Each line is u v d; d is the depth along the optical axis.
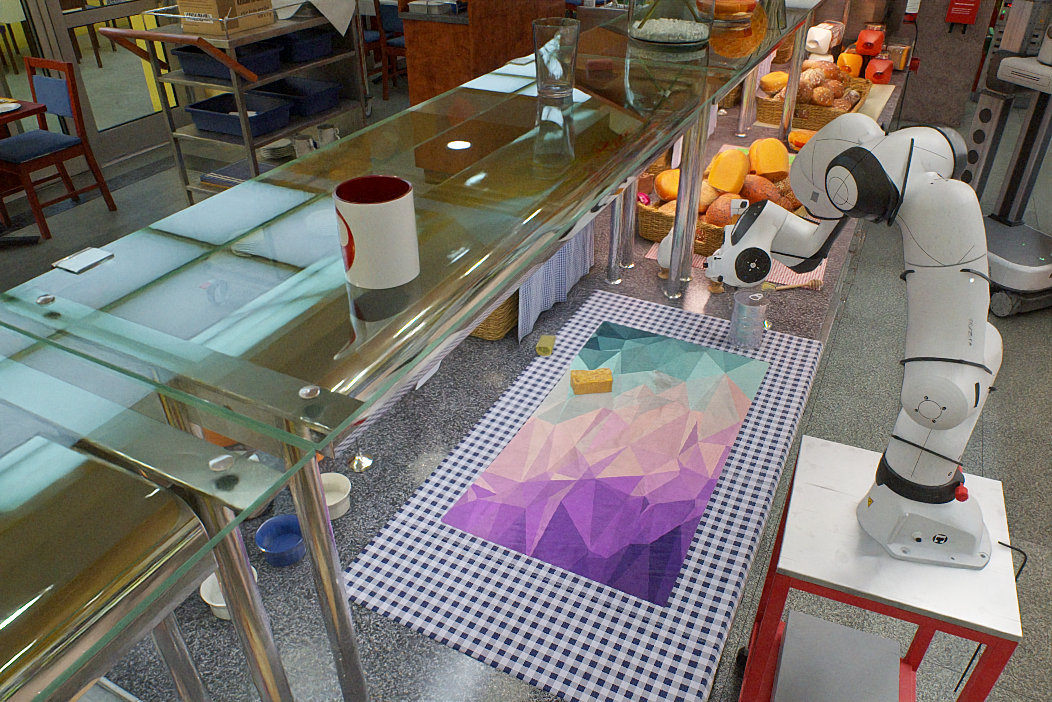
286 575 1.151
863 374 3.087
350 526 1.236
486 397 1.529
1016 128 5.906
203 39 2.605
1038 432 2.768
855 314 3.489
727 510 1.261
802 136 2.790
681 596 1.115
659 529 1.226
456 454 1.382
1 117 3.666
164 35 2.650
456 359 1.644
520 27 4.668
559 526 1.232
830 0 4.004
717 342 1.695
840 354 3.211
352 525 1.238
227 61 2.721
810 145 1.238
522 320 1.683
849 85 3.345
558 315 1.798
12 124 4.605
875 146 1.093
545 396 1.529
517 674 1.009
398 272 0.791
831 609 2.124
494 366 1.621
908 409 1.118
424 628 1.070
